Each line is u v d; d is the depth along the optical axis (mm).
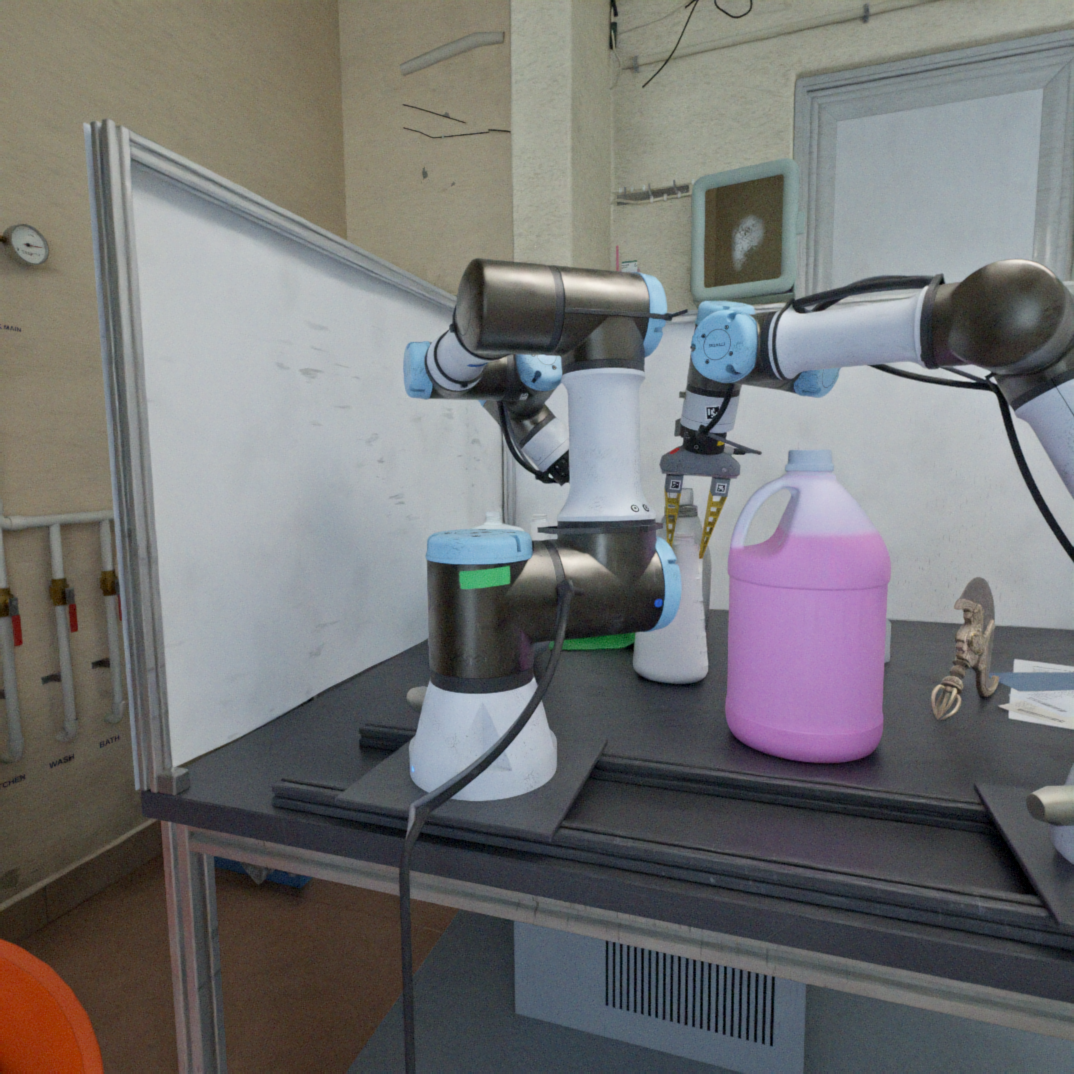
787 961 467
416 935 1531
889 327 547
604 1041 978
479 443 1352
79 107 1601
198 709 697
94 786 1682
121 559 607
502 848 526
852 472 1260
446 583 554
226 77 2009
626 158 1877
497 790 547
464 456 1277
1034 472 1173
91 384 1647
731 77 1769
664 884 479
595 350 586
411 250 2490
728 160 1791
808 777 594
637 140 1862
